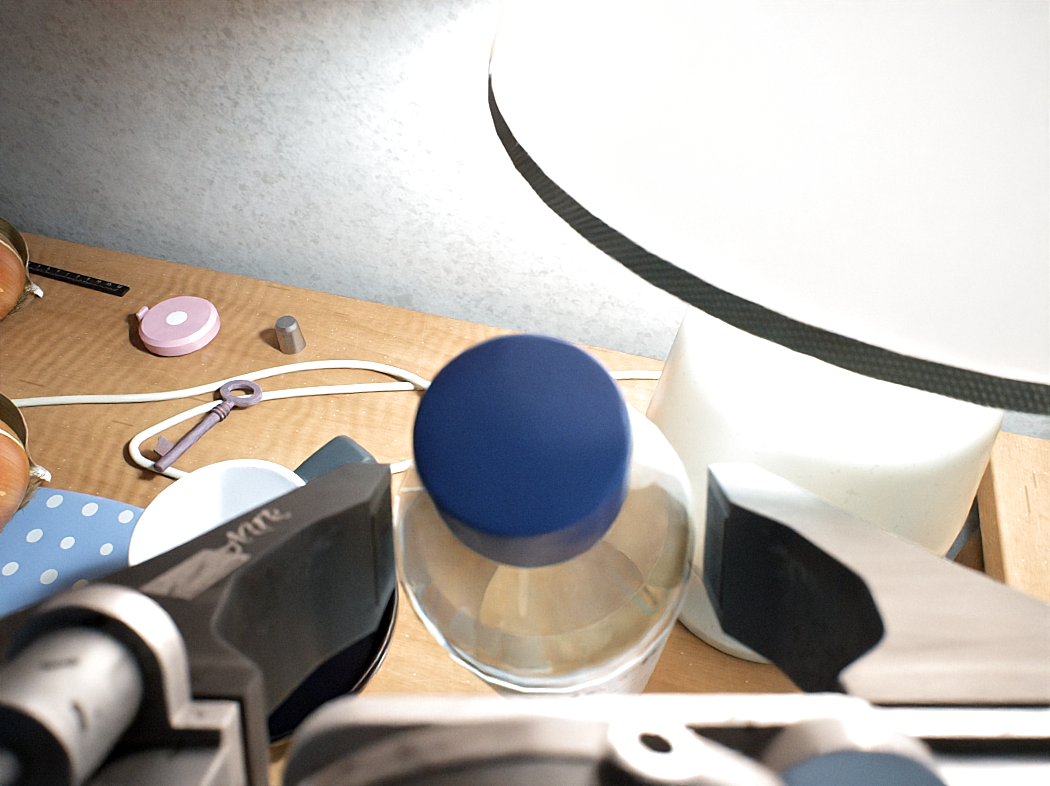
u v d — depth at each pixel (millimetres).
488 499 115
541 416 120
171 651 78
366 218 547
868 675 85
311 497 138
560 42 162
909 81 116
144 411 498
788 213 137
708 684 379
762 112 131
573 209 173
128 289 578
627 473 127
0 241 524
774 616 131
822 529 124
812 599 120
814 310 143
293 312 563
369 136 498
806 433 262
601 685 168
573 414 120
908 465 260
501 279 552
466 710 60
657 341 551
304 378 518
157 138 550
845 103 122
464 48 438
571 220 175
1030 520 443
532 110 180
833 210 132
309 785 55
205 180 565
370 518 139
